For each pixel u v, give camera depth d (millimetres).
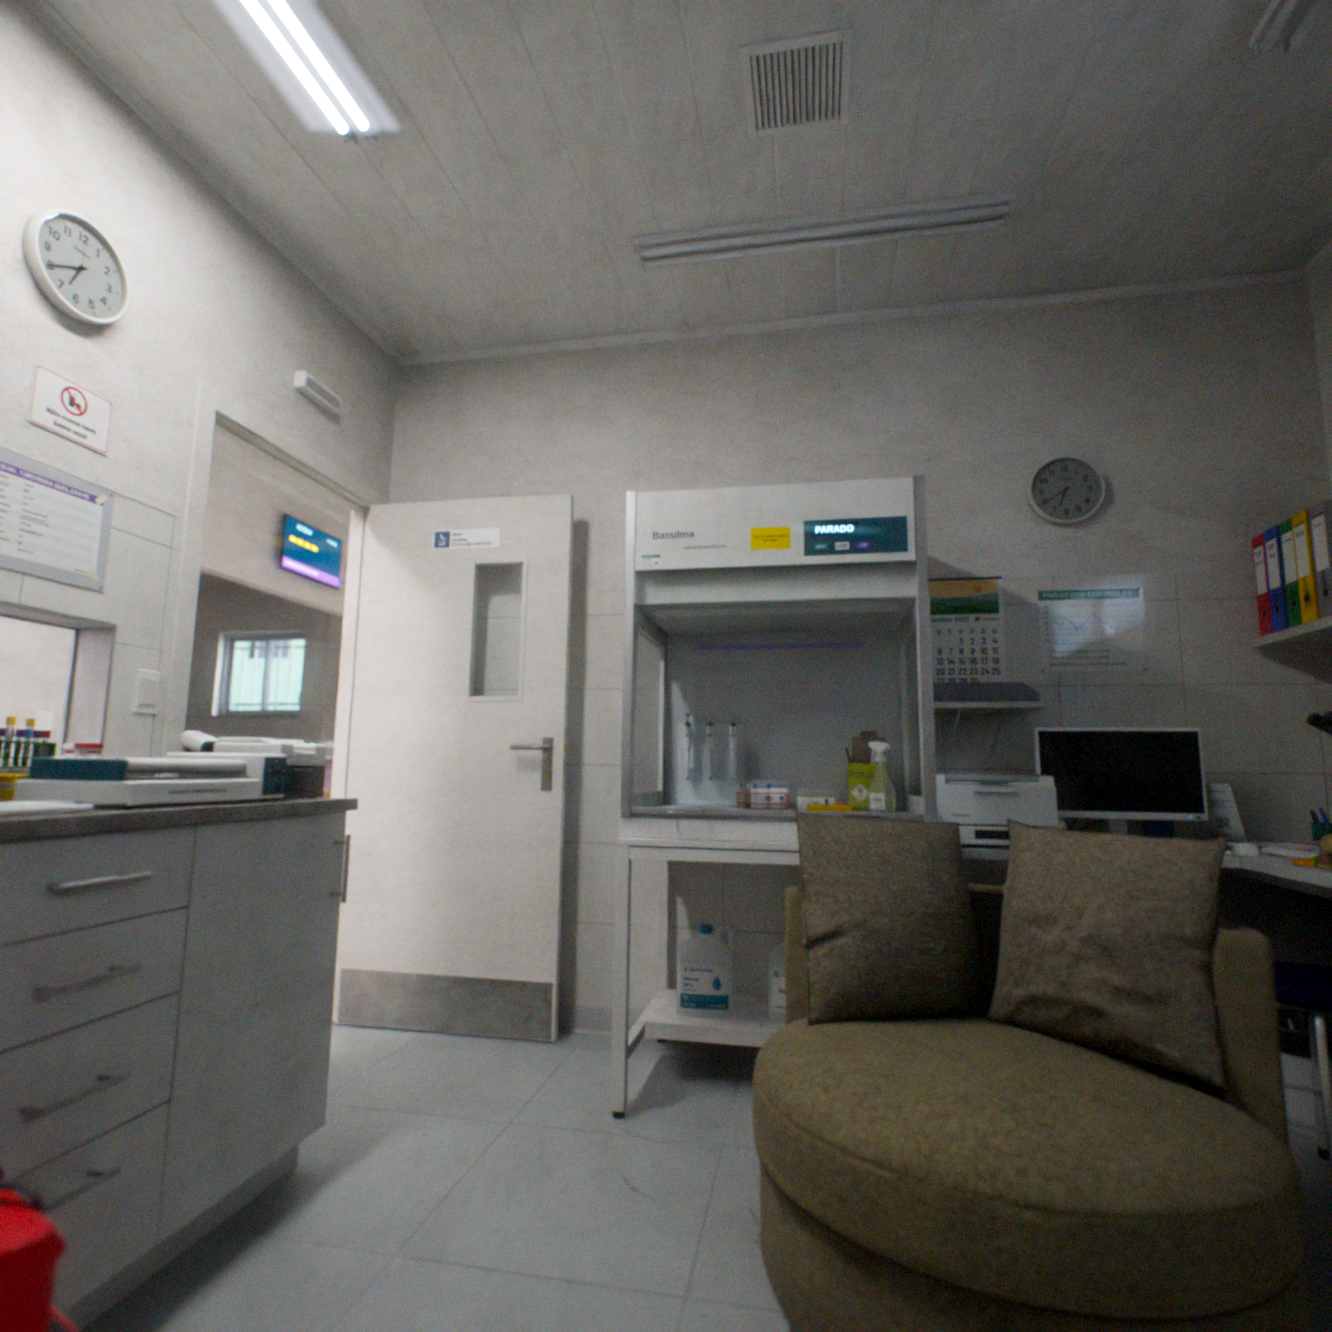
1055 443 2856
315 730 6822
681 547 2371
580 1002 2906
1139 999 1397
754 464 3067
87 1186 1234
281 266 2694
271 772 1745
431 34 1912
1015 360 2926
